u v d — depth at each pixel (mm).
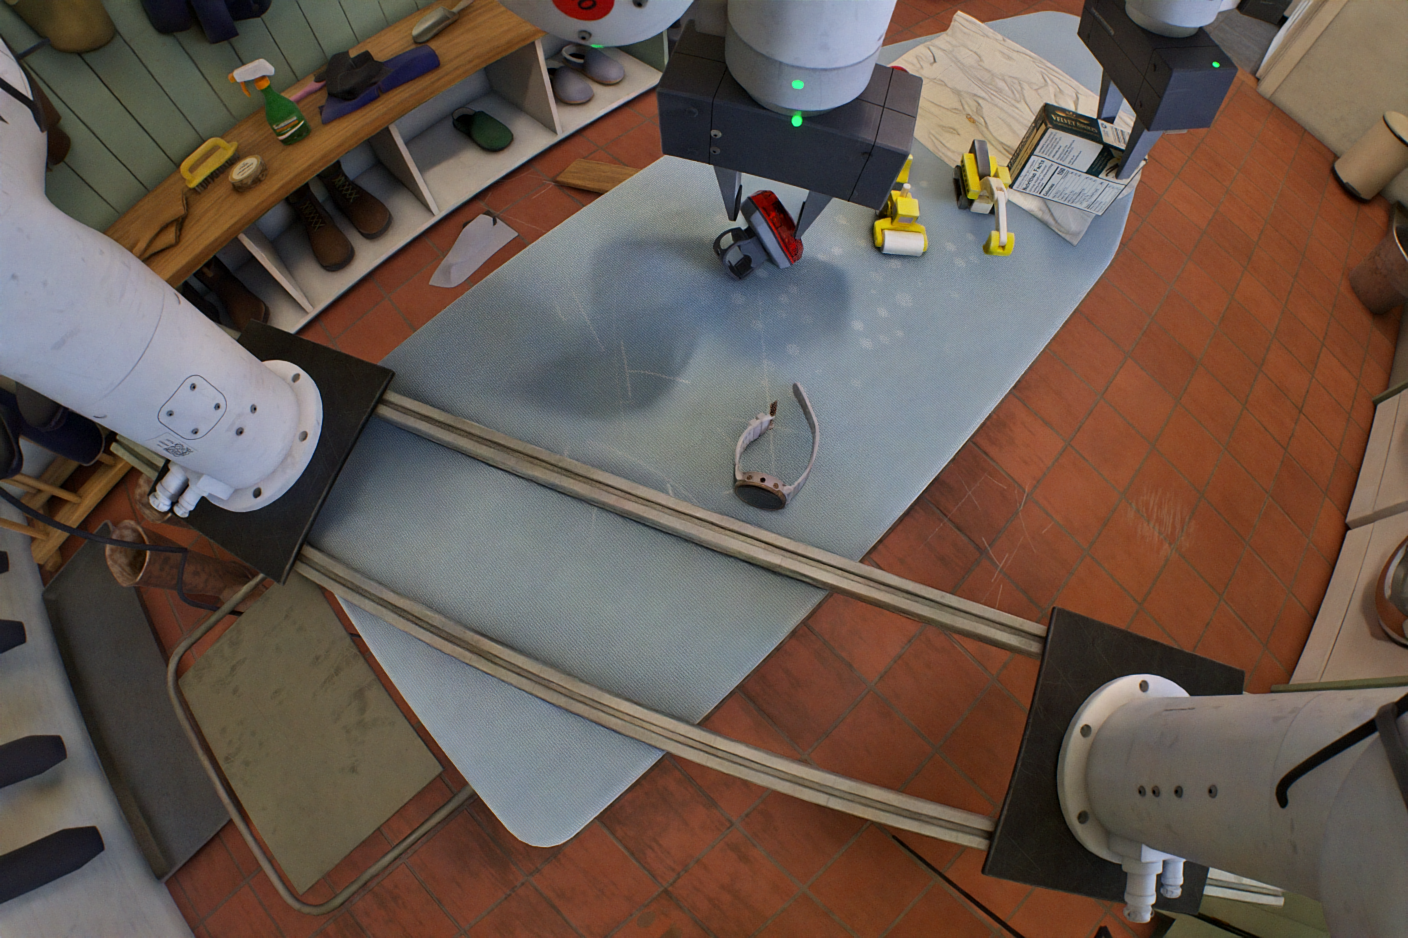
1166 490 1326
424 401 434
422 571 388
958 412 431
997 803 1084
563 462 395
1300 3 2204
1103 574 1254
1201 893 280
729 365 443
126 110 957
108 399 239
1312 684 1010
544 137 1650
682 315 459
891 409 431
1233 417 1403
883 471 414
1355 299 1594
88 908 756
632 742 352
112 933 763
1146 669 336
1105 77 405
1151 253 1607
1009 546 1281
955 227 496
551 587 386
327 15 1177
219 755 347
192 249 1042
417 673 364
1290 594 1219
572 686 344
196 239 1052
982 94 571
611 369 442
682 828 1081
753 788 1110
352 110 1171
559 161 1699
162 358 258
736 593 385
